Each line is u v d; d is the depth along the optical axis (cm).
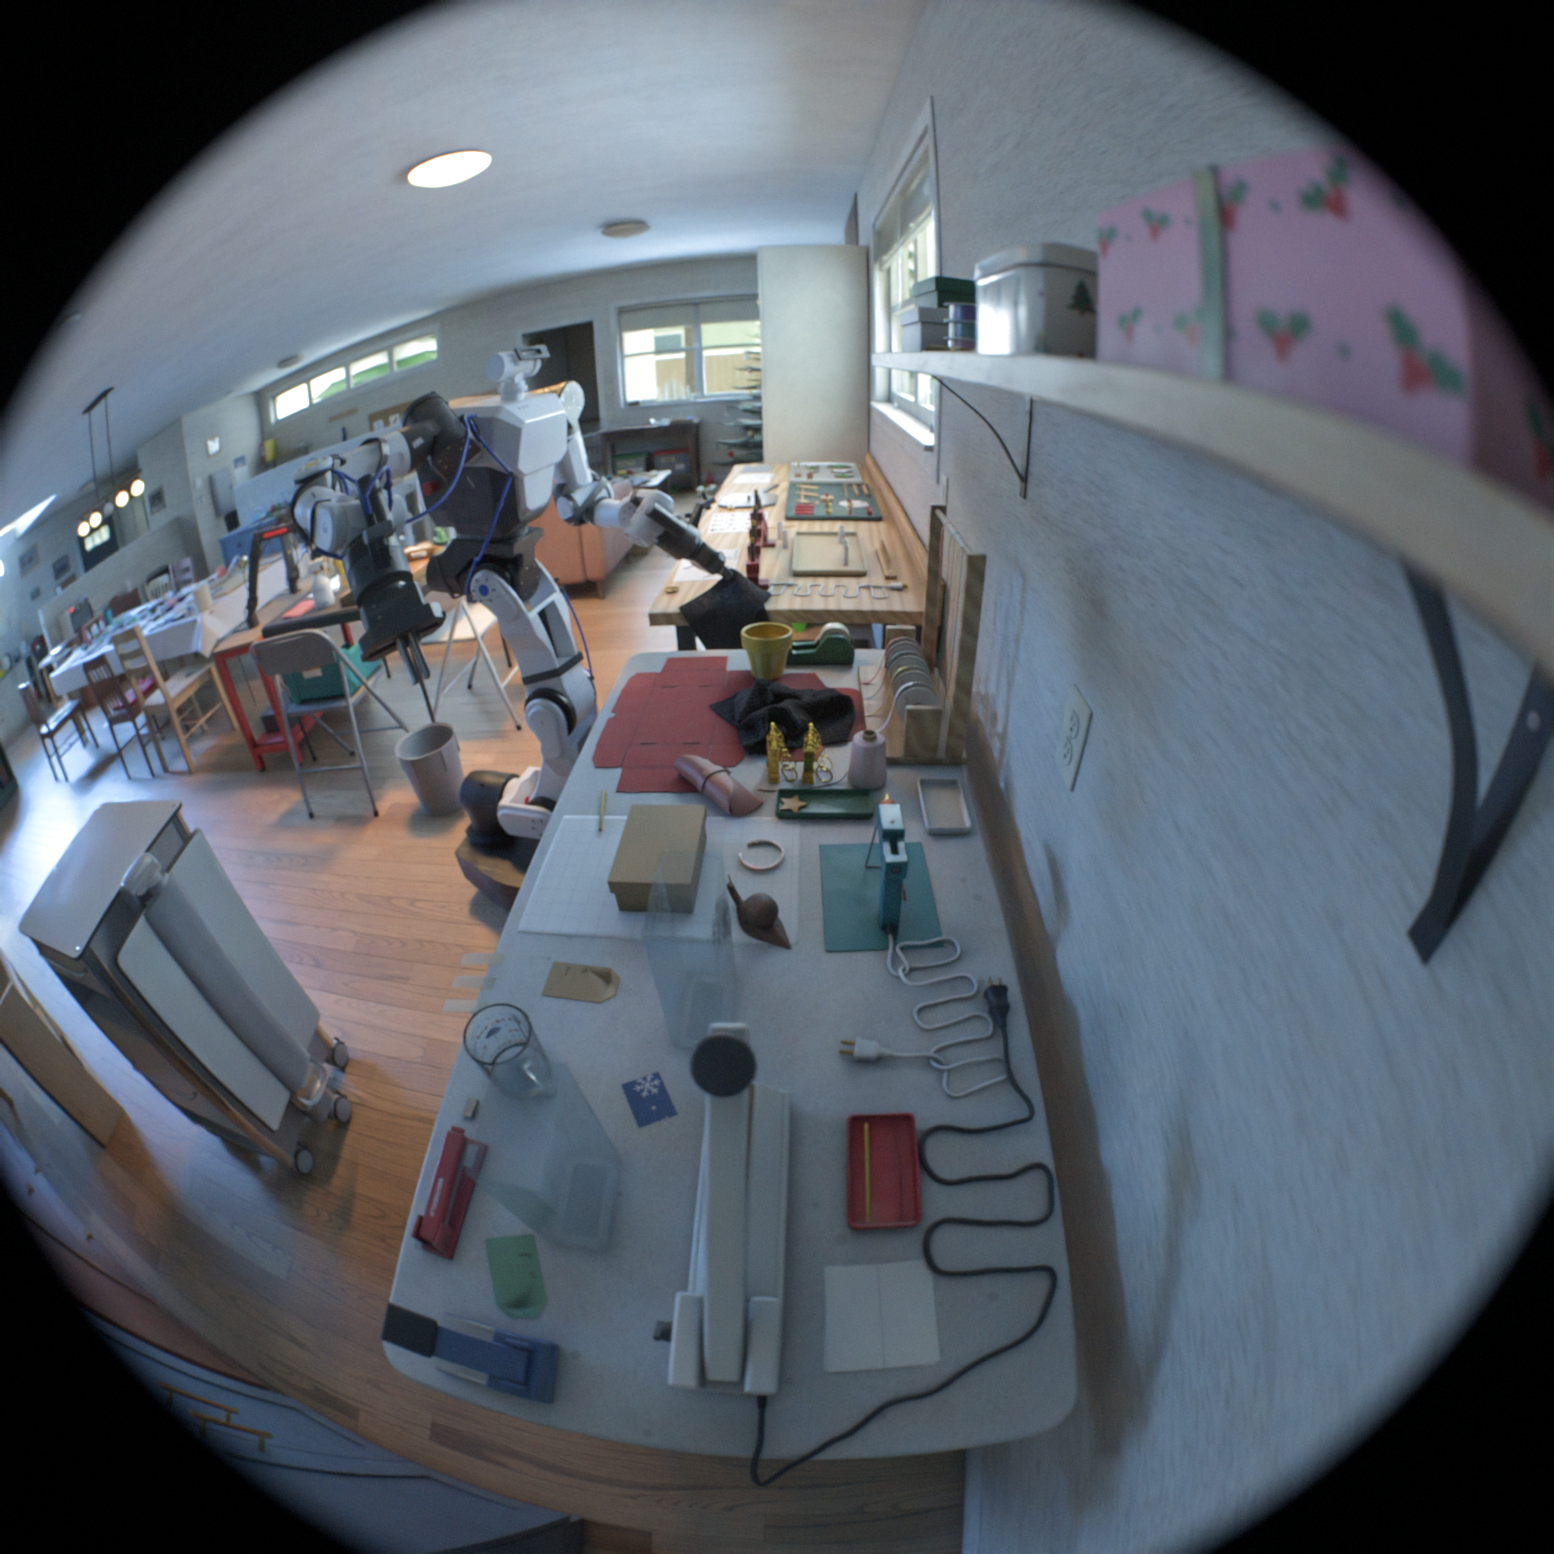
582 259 415.2
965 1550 47.8
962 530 130.8
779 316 275.6
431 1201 50.8
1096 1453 34.7
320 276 217.6
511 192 198.0
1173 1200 42.0
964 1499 60.6
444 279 356.2
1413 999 20.8
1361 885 26.8
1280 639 34.8
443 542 263.1
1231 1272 30.1
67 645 330.8
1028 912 93.8
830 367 292.8
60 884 68.3
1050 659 84.0
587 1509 58.5
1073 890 76.3
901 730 119.7
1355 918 27.1
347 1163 117.5
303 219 125.9
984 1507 52.7
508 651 313.9
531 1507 51.7
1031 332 29.0
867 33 75.9
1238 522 37.6
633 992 78.1
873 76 107.2
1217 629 43.1
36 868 189.4
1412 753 22.5
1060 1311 44.1
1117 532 59.4
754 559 162.6
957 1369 40.9
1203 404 11.9
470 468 112.4
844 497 250.3
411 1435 64.0
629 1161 60.3
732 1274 40.2
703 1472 69.6
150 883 72.0
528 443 113.6
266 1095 96.0
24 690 212.4
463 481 115.1
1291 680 34.0
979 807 125.6
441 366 552.2
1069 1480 36.1
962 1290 47.8
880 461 276.0
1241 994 39.0
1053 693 83.5
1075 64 28.1
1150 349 18.6
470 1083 66.5
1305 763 32.9
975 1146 60.6
